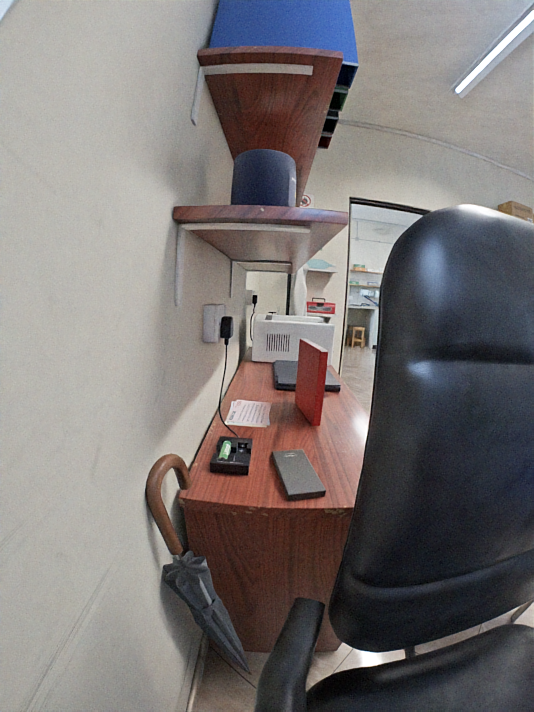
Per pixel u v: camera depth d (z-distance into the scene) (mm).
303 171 845
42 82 95
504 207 2172
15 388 129
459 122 1767
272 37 336
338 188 2380
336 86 416
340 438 636
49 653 82
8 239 115
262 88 424
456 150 2212
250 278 1712
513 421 175
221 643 374
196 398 588
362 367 4248
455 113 1659
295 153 717
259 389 959
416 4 703
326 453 570
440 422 184
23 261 130
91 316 214
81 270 193
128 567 243
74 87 125
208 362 693
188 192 432
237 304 1184
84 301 202
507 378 178
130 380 293
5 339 121
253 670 467
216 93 439
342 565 244
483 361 185
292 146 675
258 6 317
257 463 527
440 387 185
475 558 182
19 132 97
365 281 6141
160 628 288
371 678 205
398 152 2278
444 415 183
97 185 193
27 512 122
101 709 86
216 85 412
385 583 195
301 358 807
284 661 169
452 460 182
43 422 154
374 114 2028
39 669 64
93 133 167
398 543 192
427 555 187
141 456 316
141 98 219
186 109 349
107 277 234
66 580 139
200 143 451
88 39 111
